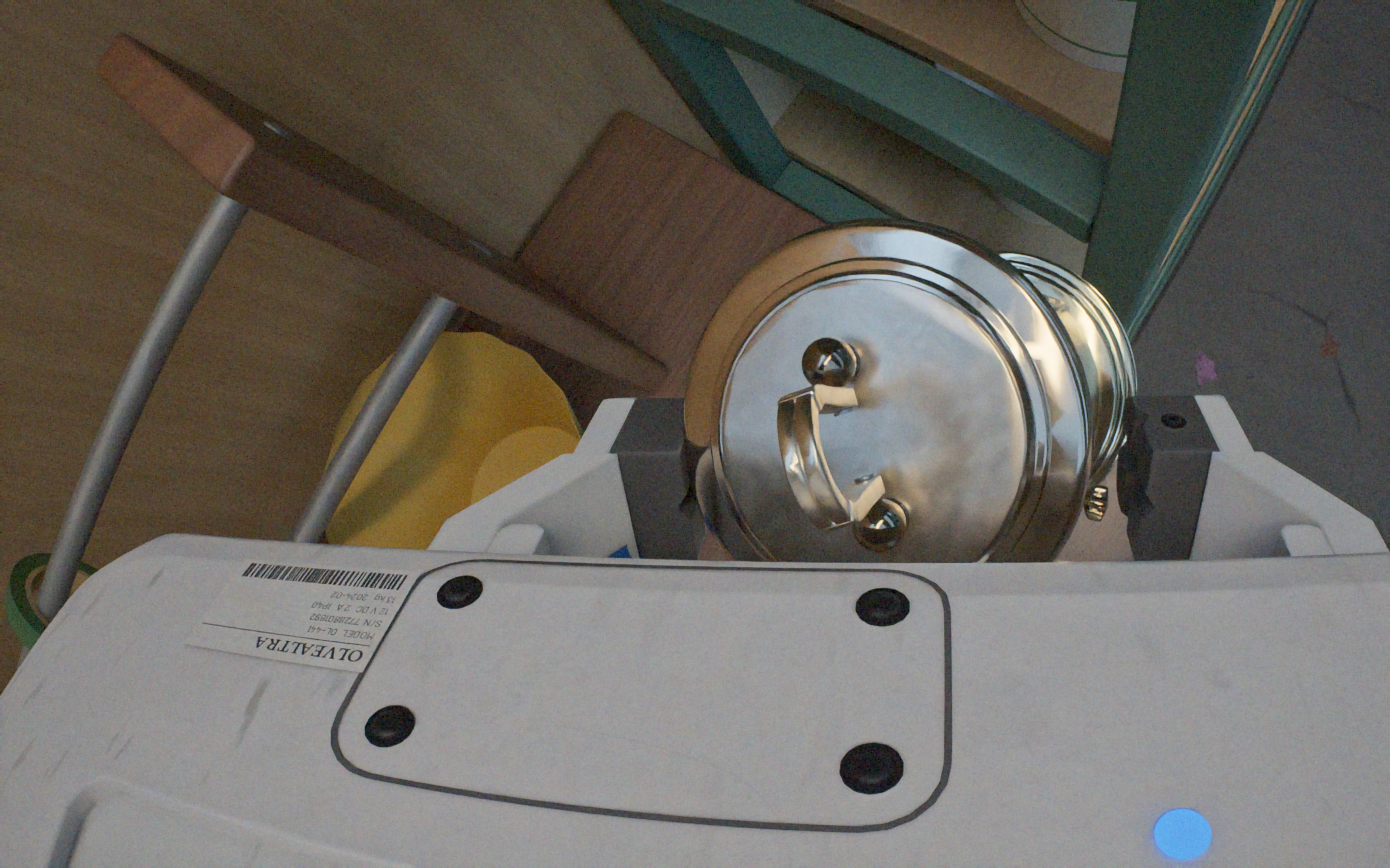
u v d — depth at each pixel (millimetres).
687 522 124
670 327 575
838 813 59
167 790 64
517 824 61
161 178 352
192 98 243
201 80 302
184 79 256
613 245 594
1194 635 67
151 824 63
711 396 118
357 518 523
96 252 341
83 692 74
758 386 112
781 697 69
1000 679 67
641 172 595
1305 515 89
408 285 554
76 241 327
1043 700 65
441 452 573
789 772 63
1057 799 57
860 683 69
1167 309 1226
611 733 68
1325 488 1124
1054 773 59
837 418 108
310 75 391
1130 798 56
